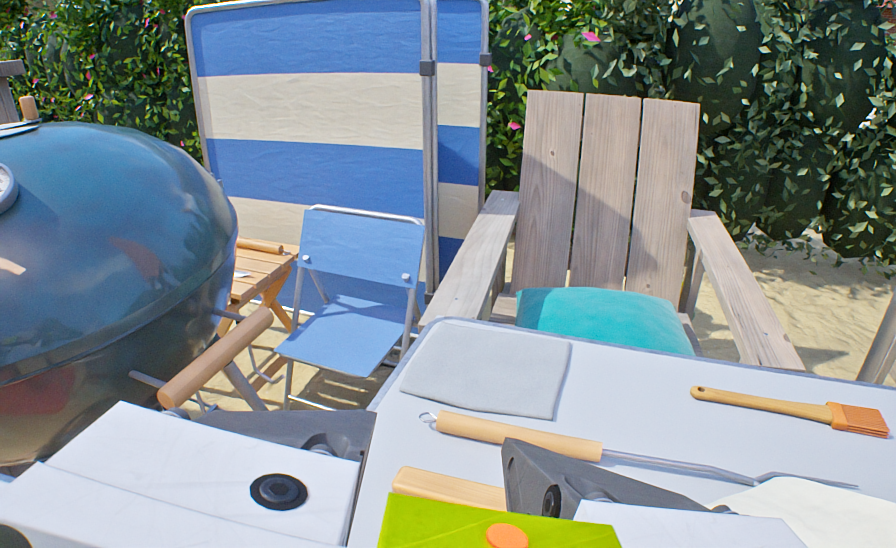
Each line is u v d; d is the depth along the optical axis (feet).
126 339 1.508
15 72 2.623
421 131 4.233
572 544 0.178
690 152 4.393
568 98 4.584
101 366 1.457
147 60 9.618
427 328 2.076
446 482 1.290
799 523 1.017
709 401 1.650
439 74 5.037
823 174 6.181
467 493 1.251
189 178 1.934
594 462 1.432
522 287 4.870
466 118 5.153
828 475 1.318
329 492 0.231
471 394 1.692
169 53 8.836
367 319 4.504
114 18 9.209
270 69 4.418
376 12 3.895
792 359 2.552
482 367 1.834
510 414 1.617
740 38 5.700
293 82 4.410
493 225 4.246
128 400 1.634
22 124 1.810
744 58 5.817
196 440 0.240
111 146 1.732
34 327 1.272
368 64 4.113
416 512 0.180
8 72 2.585
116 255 1.479
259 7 4.179
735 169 6.894
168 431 0.240
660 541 0.240
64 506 0.169
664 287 4.575
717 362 1.844
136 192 1.628
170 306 1.646
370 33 3.986
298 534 0.198
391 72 4.085
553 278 4.796
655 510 0.268
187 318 1.757
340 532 0.206
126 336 1.497
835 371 5.125
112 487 0.187
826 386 1.683
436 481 1.295
